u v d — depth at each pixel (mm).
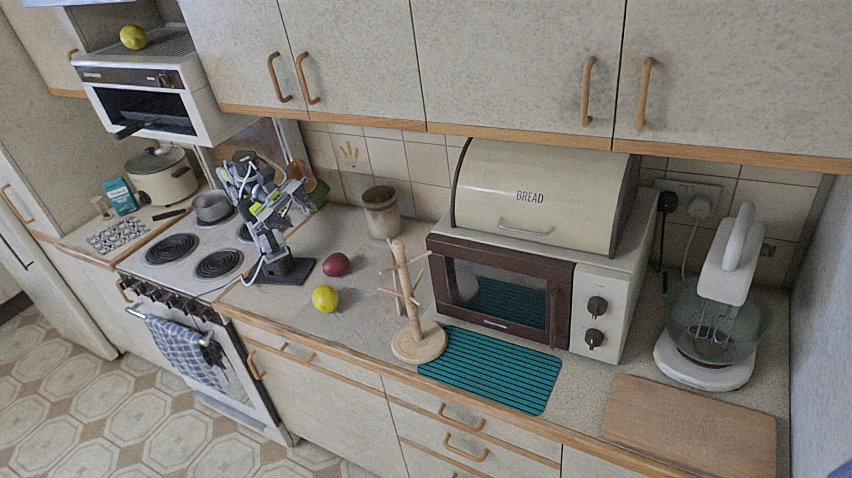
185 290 1698
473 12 946
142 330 2270
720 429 1006
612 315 1084
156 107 1676
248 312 1536
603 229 1054
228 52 1334
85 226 2138
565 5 860
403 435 1552
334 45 1149
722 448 976
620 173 1045
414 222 1784
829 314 919
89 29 1663
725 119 839
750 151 847
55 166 2016
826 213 1095
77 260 2151
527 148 1160
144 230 2032
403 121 1175
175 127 1610
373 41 1091
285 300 1554
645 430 1029
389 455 1697
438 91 1083
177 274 1779
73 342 2948
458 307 1330
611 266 1056
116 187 2094
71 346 2923
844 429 732
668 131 895
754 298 1279
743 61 780
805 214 1155
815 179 1103
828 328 907
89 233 2084
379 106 1187
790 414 1028
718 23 768
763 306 1255
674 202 1255
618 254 1082
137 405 2494
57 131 1998
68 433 2421
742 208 1042
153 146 2356
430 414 1385
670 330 1198
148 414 2438
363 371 1439
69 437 2401
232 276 1720
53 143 1994
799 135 800
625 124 926
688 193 1248
